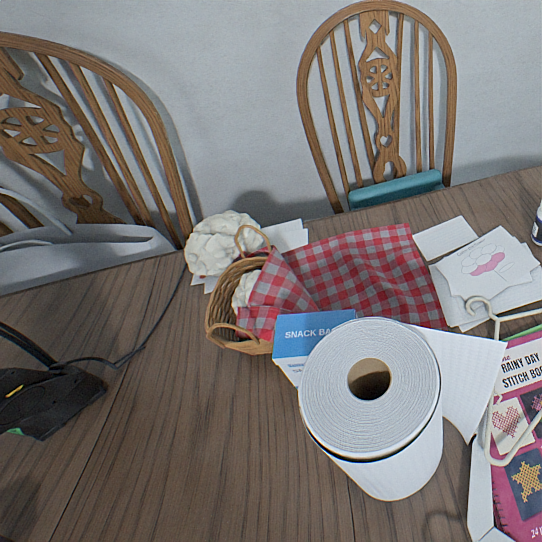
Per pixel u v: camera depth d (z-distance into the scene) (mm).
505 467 463
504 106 1496
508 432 503
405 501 436
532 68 1452
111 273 627
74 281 608
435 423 340
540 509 427
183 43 846
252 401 502
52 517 402
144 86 850
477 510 411
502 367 587
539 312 689
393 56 1056
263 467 443
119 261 747
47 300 579
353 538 403
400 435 292
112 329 552
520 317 678
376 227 828
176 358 531
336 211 1143
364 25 982
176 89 894
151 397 488
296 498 424
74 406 458
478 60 1322
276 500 420
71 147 746
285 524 406
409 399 320
